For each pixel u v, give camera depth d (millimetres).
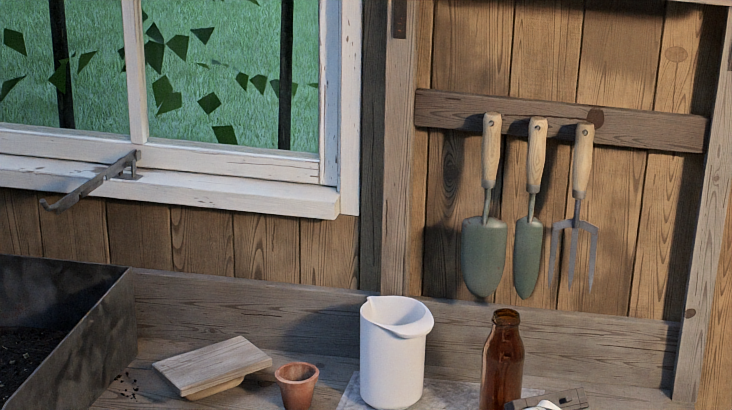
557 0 1586
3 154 1759
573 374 1798
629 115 1604
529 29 1604
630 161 1675
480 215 1721
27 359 1601
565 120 1611
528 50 1616
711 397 1828
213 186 1705
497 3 1591
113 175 1656
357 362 1796
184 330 1801
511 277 1760
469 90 1644
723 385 1818
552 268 1664
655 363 1783
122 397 1627
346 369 1770
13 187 1704
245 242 1759
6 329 1732
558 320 1761
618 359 1784
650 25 1593
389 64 1575
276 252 1763
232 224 1752
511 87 1639
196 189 1691
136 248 1772
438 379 1759
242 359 1655
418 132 1673
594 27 1598
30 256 1695
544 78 1631
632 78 1625
